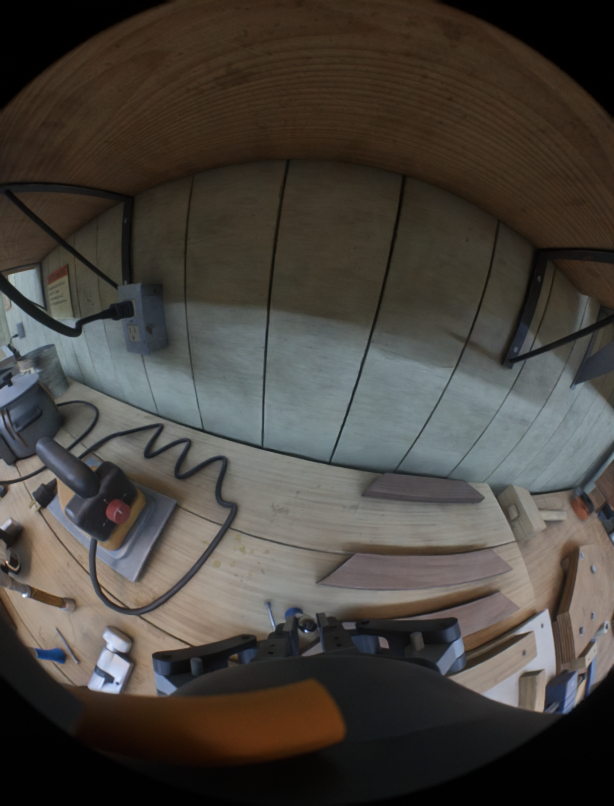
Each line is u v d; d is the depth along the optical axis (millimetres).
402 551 178
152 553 132
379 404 263
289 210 158
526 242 103
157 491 199
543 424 215
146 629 62
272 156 114
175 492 207
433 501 240
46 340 353
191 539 162
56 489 127
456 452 284
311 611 119
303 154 109
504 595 81
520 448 253
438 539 187
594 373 106
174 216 165
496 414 232
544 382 181
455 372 217
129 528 124
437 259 156
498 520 196
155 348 243
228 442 306
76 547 90
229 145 89
